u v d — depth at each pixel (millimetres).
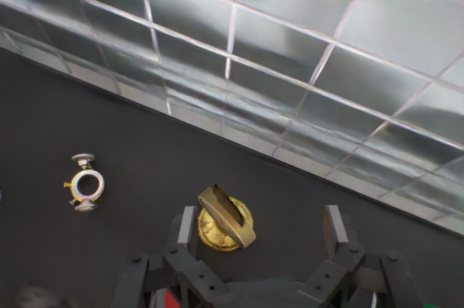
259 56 617
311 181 532
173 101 922
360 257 222
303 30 402
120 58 821
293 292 204
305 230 512
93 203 495
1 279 479
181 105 925
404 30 455
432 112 575
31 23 834
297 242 508
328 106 673
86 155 484
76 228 498
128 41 740
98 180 514
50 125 530
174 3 578
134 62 812
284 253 503
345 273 205
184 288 213
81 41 819
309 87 496
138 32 695
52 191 508
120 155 524
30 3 754
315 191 527
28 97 540
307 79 623
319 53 553
